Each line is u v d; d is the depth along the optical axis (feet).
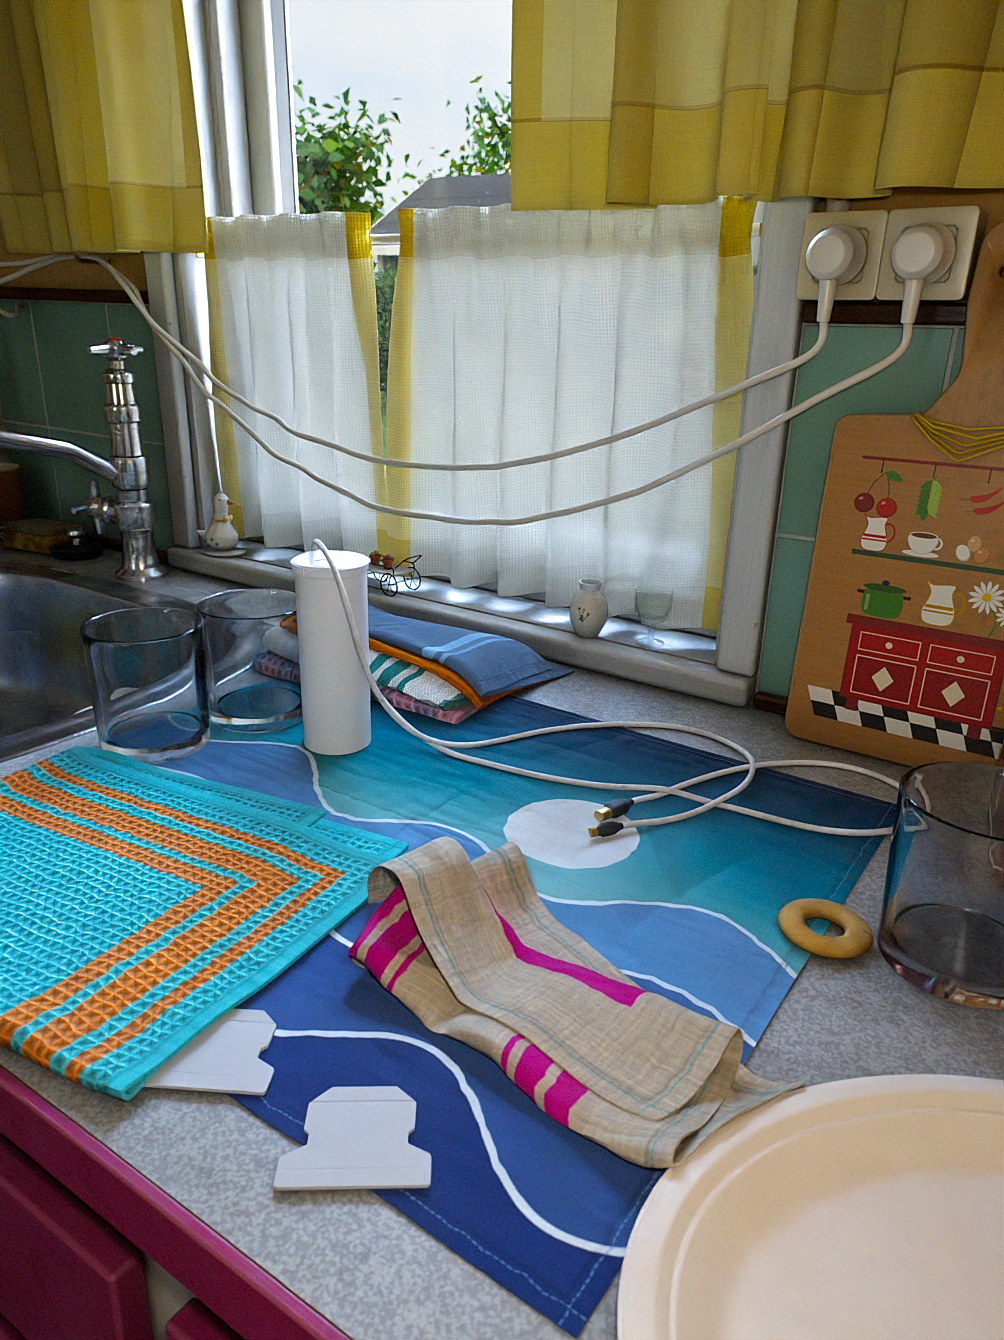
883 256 2.053
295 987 1.476
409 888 1.503
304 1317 1.006
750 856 1.857
